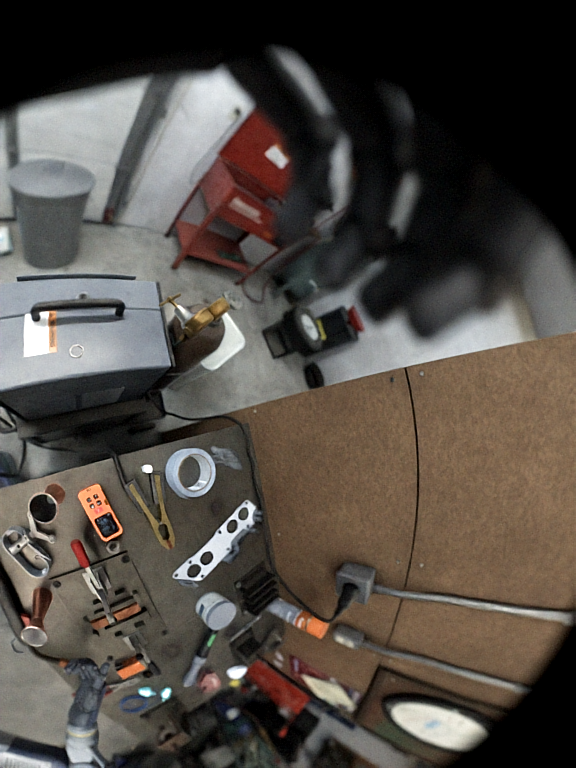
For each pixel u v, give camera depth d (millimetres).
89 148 422
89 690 182
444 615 240
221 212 934
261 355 2002
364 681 410
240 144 605
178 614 443
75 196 489
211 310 408
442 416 259
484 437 196
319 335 1884
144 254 1302
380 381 347
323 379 2587
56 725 467
